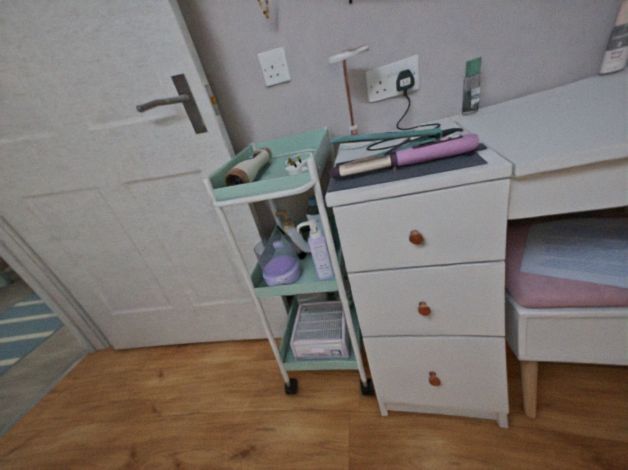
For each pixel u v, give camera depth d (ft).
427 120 3.299
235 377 4.126
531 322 2.467
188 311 4.531
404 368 2.804
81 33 2.944
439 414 3.193
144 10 2.750
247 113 3.545
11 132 3.578
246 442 3.405
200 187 3.478
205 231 3.765
